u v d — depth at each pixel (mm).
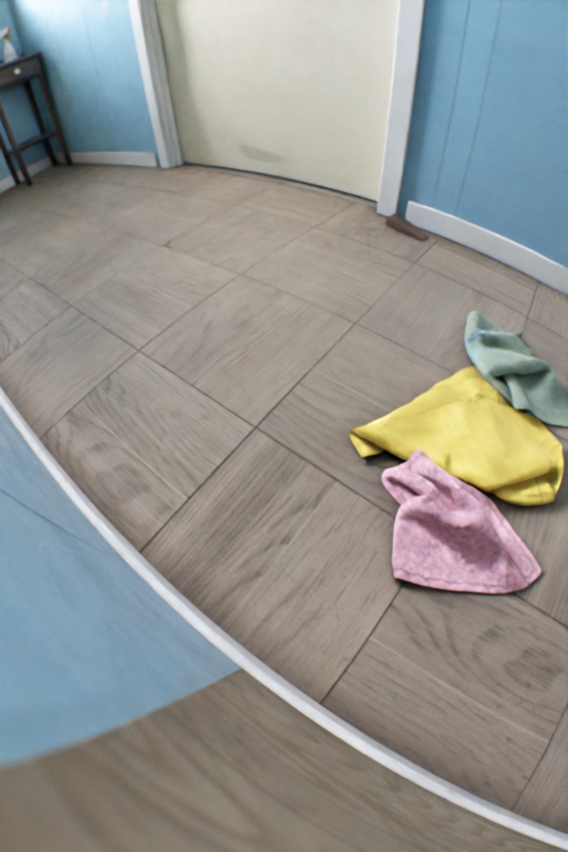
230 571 444
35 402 610
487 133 607
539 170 593
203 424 567
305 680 369
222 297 743
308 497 496
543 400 560
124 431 566
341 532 468
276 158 1079
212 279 783
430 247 857
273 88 860
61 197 1279
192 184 1164
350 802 118
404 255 827
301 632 401
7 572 113
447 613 401
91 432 567
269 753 130
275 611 416
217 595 428
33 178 1628
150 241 915
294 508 488
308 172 1057
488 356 589
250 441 548
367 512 481
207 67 891
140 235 944
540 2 298
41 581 137
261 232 902
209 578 440
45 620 109
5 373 661
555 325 690
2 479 211
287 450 537
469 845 112
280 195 1051
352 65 685
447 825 138
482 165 677
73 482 503
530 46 389
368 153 885
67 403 604
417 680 360
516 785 266
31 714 59
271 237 884
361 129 835
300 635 399
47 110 1408
